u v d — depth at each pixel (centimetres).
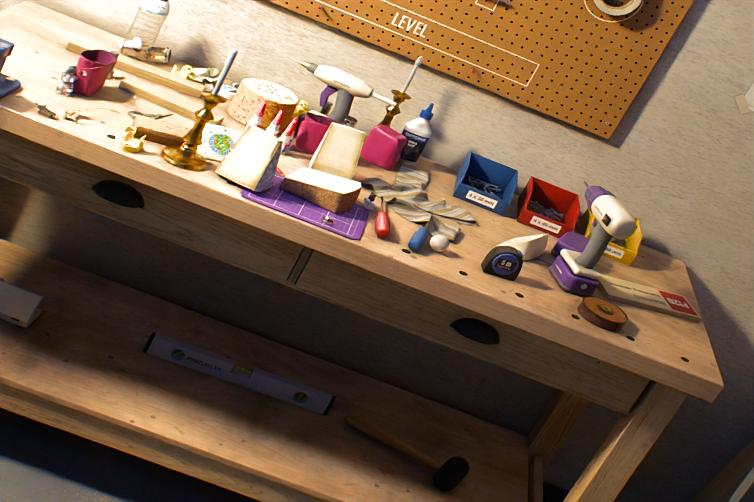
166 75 259.6
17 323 260.5
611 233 236.2
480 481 277.6
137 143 222.1
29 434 263.9
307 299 301.8
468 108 282.7
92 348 263.9
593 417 311.2
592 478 244.0
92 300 282.1
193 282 301.1
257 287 301.0
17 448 258.1
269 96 255.7
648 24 271.9
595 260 242.1
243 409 265.7
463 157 287.1
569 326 227.0
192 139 222.4
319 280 231.3
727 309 299.1
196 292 302.1
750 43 275.0
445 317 233.3
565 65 275.9
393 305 232.7
